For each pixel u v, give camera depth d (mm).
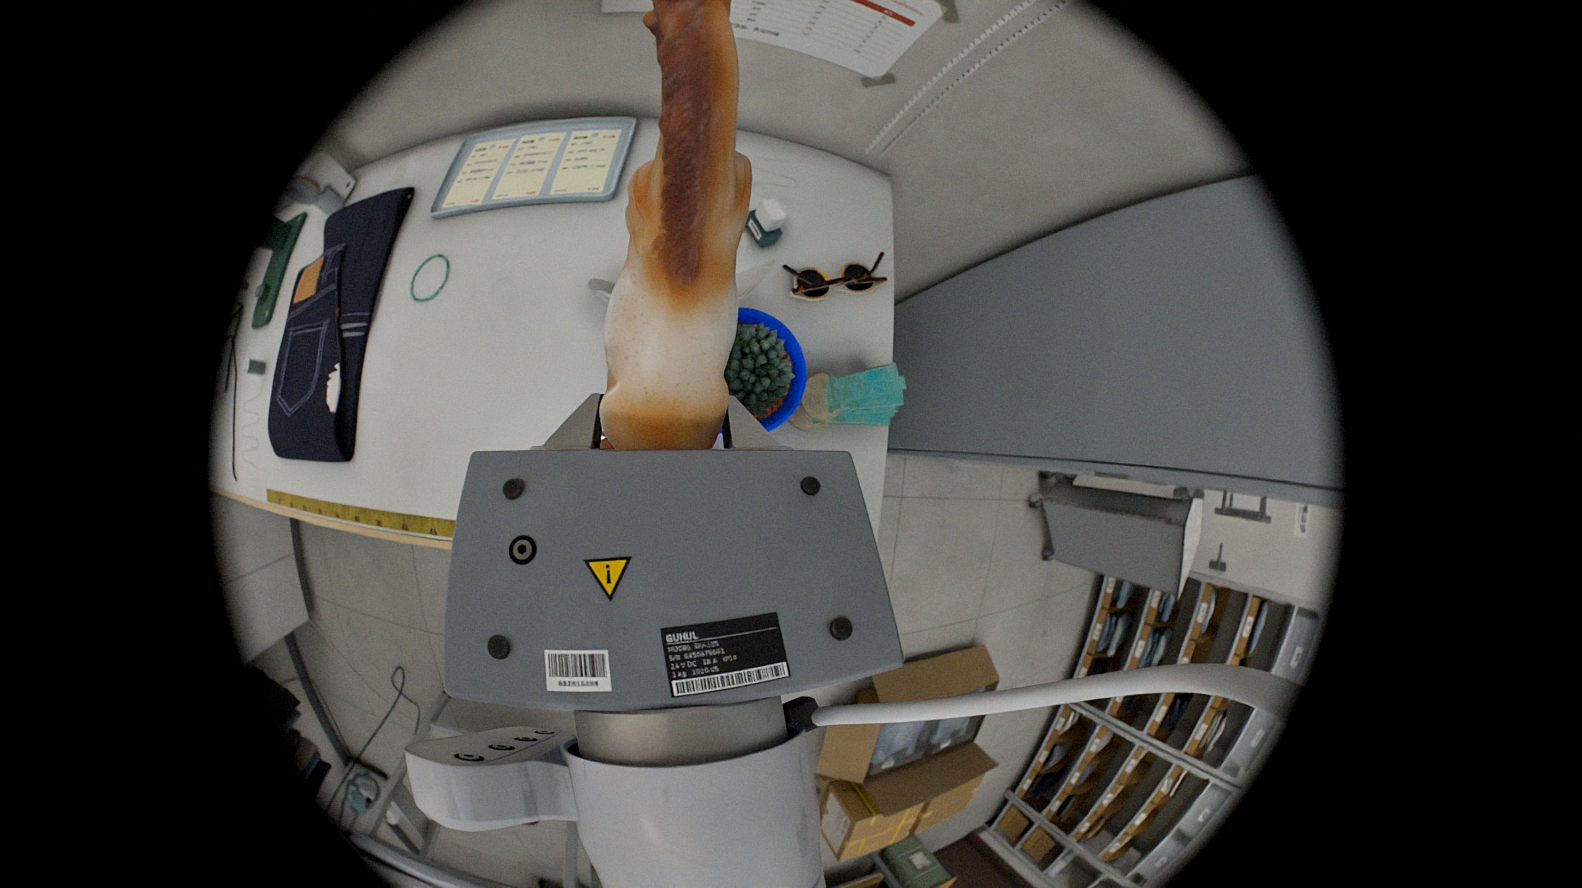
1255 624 731
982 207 479
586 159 321
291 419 179
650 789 58
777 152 398
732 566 97
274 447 170
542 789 58
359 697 710
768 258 411
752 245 404
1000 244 576
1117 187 282
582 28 149
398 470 294
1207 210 158
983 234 560
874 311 459
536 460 96
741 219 98
